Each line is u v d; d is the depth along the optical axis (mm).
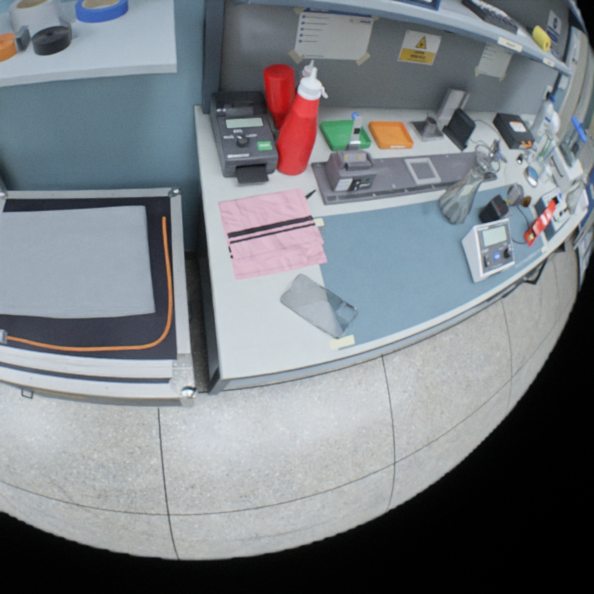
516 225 662
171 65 548
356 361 1120
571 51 742
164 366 711
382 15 520
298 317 573
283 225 711
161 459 943
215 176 808
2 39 578
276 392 1165
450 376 1047
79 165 1147
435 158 834
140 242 942
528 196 682
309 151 757
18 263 867
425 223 702
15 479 713
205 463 932
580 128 601
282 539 502
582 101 1136
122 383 673
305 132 719
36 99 944
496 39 535
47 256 893
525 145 838
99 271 873
